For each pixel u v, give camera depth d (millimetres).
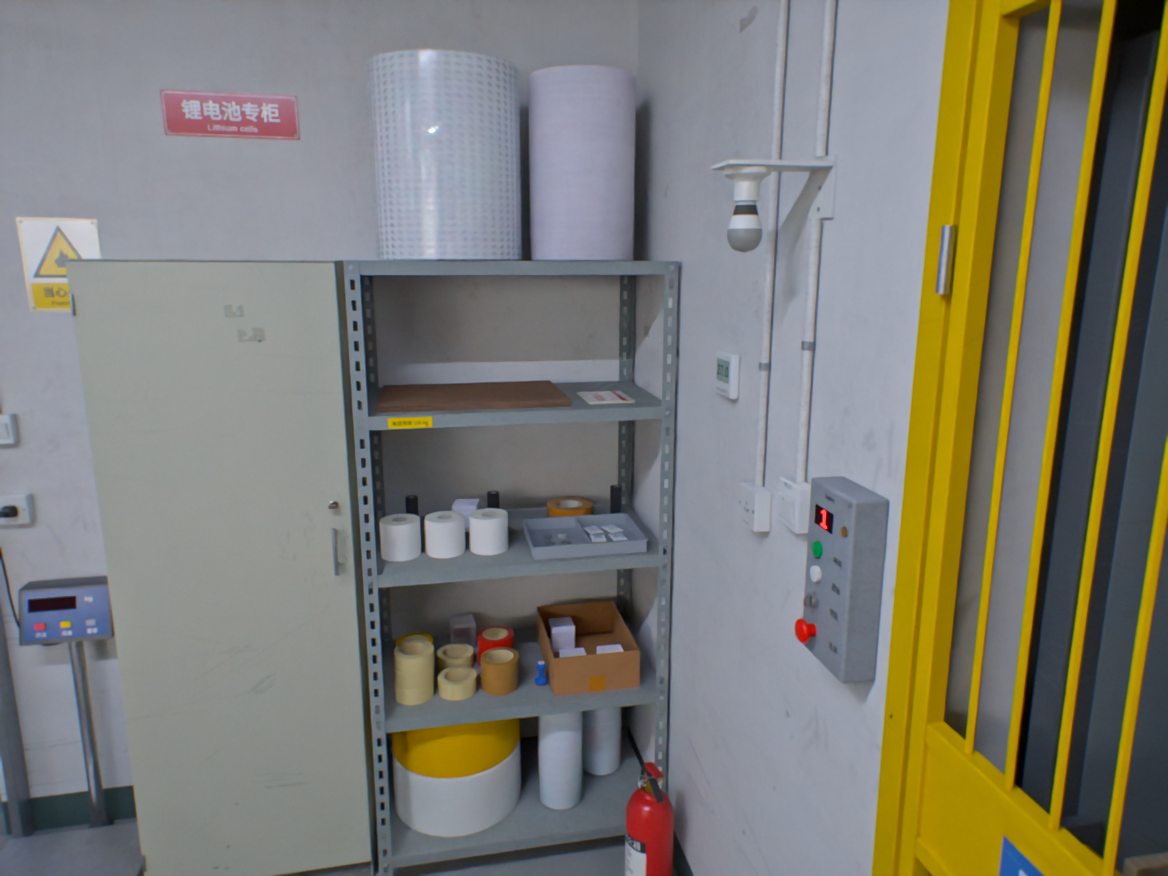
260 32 2247
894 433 1178
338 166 2357
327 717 2219
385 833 2391
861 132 1235
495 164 2040
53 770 2561
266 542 2086
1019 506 1061
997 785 934
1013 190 965
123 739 2584
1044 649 1103
